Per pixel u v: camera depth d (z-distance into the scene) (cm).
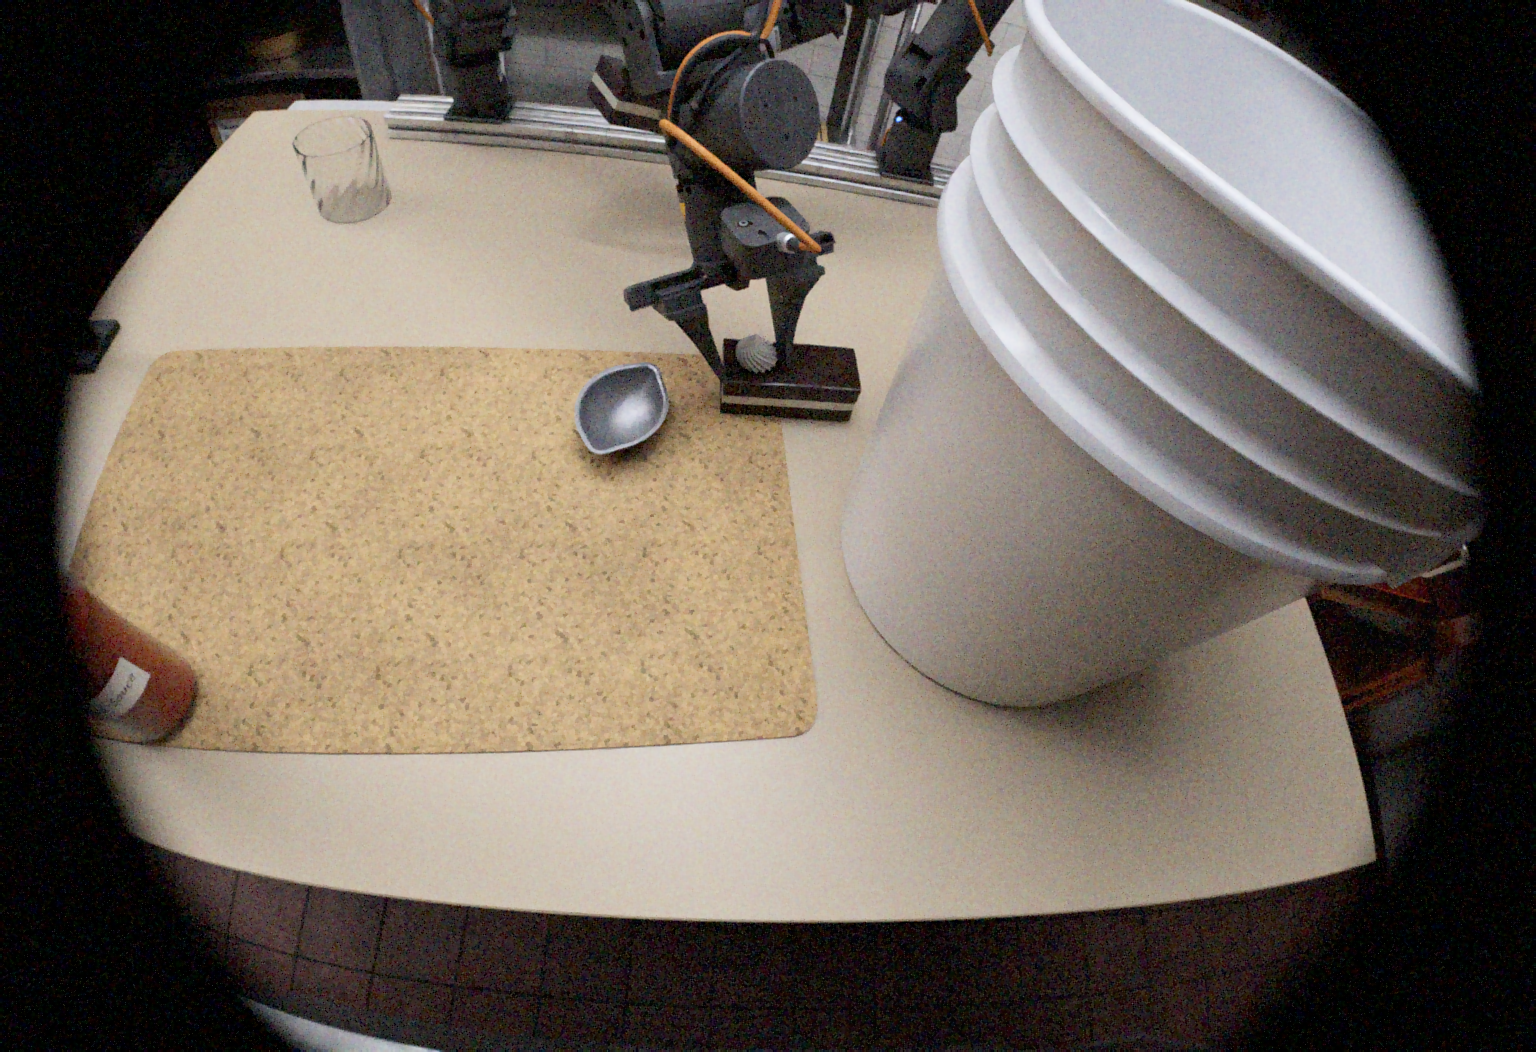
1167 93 32.7
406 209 63.4
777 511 50.9
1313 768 46.6
